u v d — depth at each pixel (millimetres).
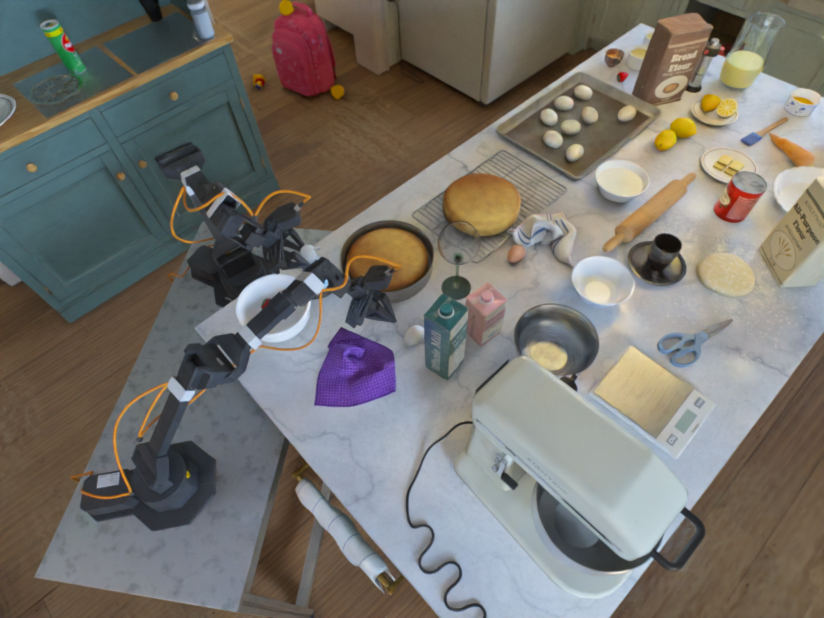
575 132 1610
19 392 2244
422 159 2949
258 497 1194
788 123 1615
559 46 3290
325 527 1151
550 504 962
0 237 1991
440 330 1012
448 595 944
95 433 2125
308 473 2000
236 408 1318
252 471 1228
